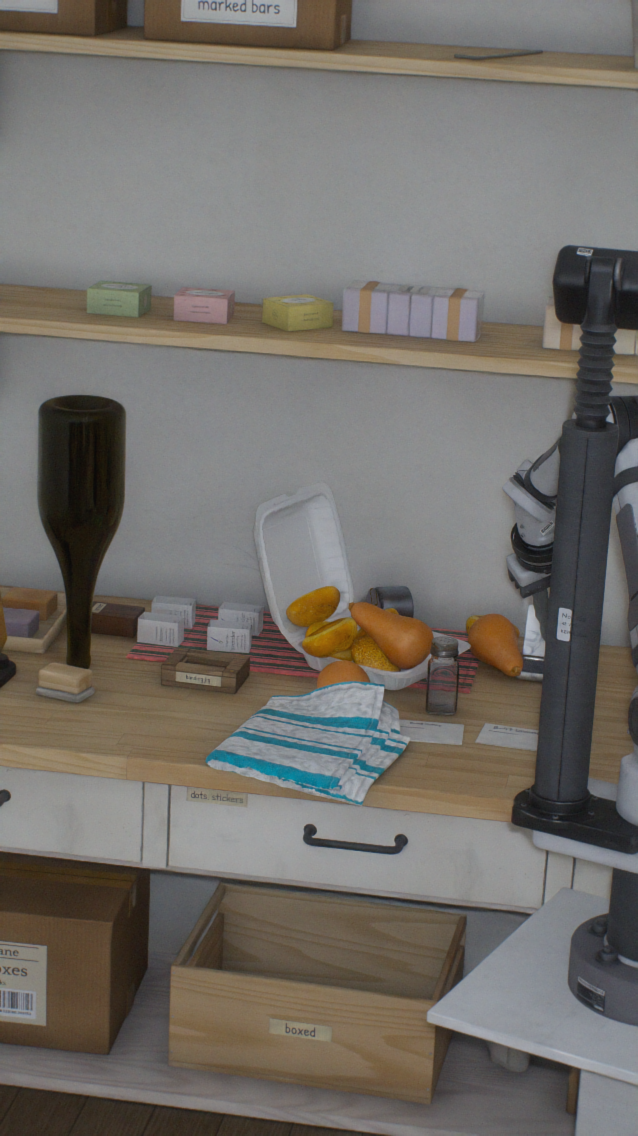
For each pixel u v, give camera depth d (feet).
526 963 7.776
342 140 10.152
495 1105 10.098
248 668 9.938
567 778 7.376
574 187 10.039
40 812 9.317
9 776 9.294
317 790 8.869
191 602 10.569
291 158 10.214
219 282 10.434
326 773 8.875
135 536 10.859
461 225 10.172
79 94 10.293
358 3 9.969
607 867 8.965
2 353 10.708
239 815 9.170
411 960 10.858
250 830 9.180
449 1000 7.505
